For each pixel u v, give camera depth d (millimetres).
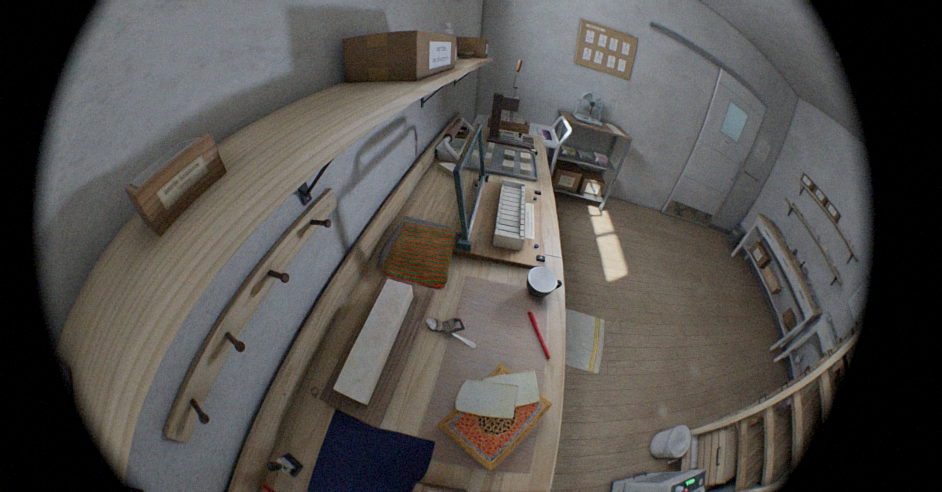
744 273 1591
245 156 166
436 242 730
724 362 914
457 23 1102
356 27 407
